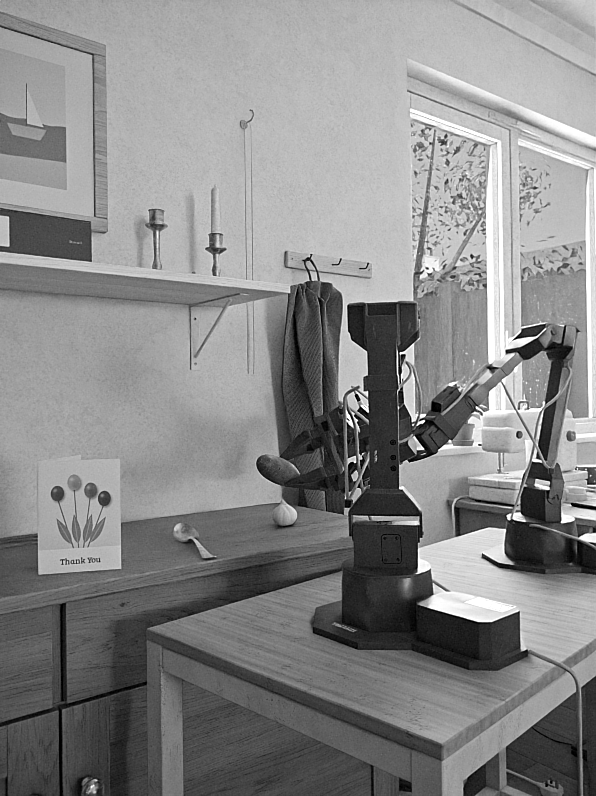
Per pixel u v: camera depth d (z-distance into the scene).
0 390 1.340
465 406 1.262
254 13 1.721
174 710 0.941
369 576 0.905
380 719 0.672
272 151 1.749
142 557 1.137
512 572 1.225
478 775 1.801
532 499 1.311
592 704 1.800
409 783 1.811
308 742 1.254
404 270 2.040
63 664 0.990
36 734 0.951
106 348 1.473
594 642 0.882
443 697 0.719
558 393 1.262
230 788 1.151
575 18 2.438
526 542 1.269
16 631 0.938
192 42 1.611
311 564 1.256
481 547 1.431
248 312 1.698
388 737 0.664
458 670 0.790
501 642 0.808
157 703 0.932
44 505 1.032
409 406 2.046
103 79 1.453
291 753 1.230
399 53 2.040
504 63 2.357
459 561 1.312
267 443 1.728
